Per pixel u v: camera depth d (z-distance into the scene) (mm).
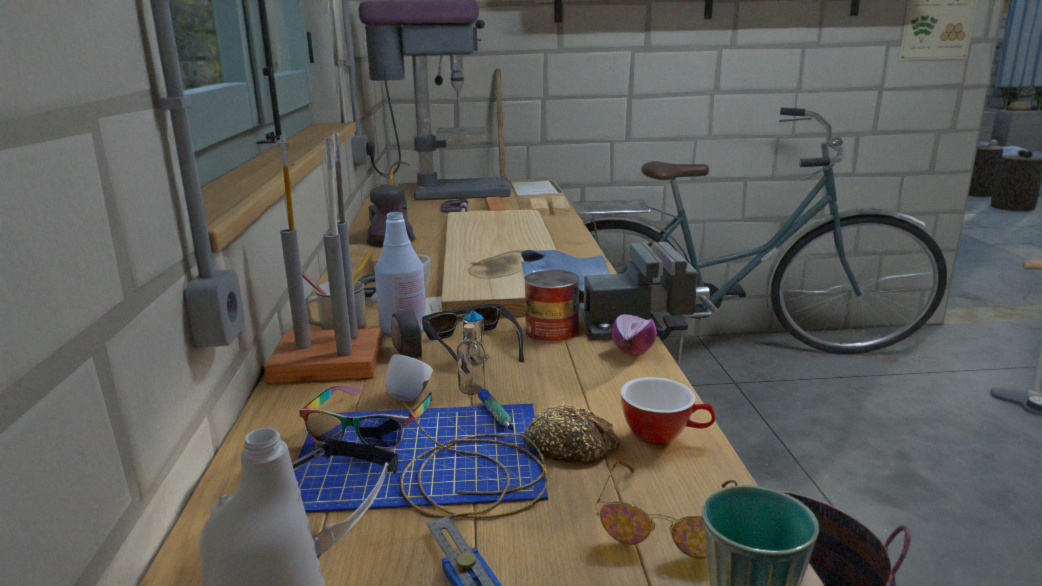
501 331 1271
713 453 888
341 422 898
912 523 2118
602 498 806
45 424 566
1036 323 3521
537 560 713
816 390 2914
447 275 1456
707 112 3110
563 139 3100
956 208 3343
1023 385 2917
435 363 1152
